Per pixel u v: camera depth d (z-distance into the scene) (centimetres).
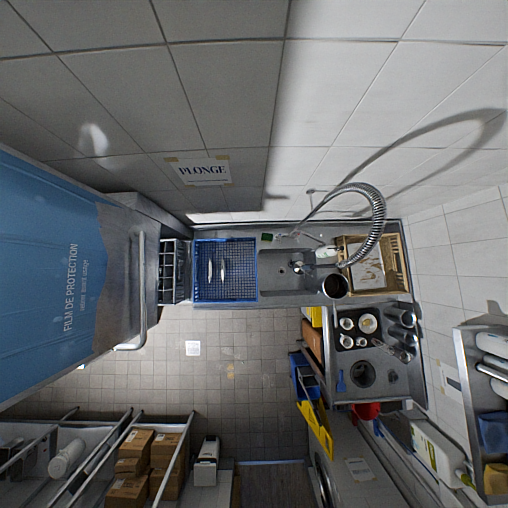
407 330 99.9
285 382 178.9
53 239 30.6
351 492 104.0
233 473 156.4
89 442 150.9
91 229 38.8
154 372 180.7
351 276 107.5
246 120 32.4
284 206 81.5
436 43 20.3
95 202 40.0
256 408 175.0
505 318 59.7
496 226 61.5
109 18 17.4
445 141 38.0
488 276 64.4
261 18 18.2
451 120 32.1
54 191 30.8
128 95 26.1
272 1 16.9
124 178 50.6
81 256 36.2
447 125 33.4
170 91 26.0
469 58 21.8
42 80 22.9
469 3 16.8
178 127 33.2
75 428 152.7
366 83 25.5
